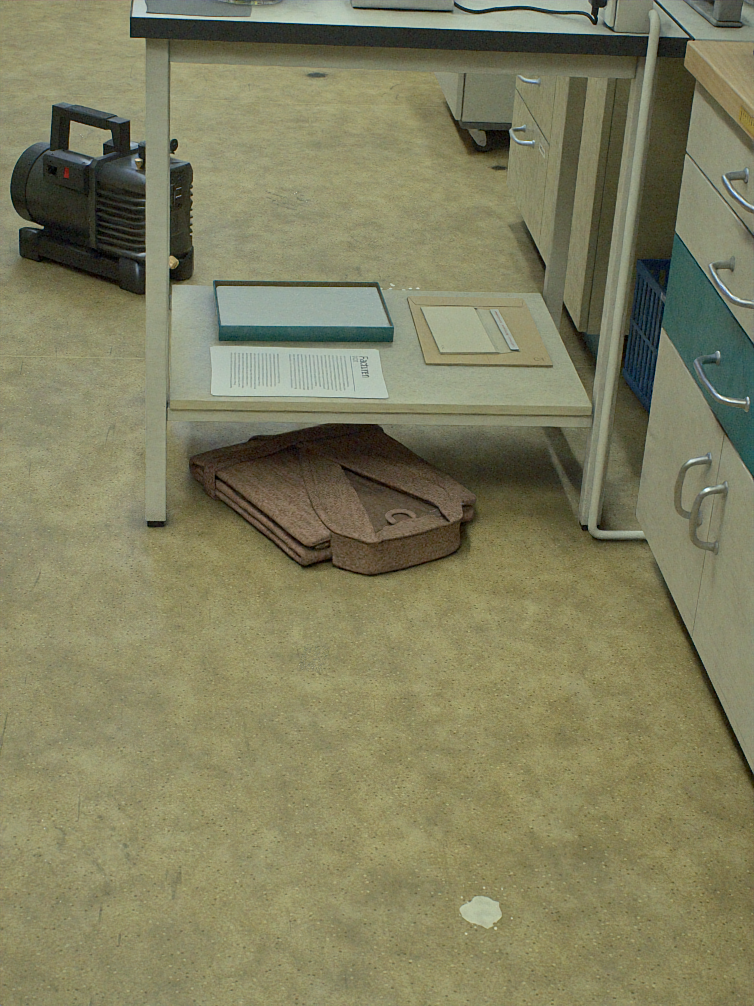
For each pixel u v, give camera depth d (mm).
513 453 3580
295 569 3129
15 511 3253
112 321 4052
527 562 3198
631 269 3087
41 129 5286
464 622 3007
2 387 3711
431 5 2936
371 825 2519
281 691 2797
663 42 2893
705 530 2739
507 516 3346
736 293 2599
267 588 3067
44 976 2222
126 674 2813
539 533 3295
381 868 2439
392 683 2834
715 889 2442
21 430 3542
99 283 4249
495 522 3322
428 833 2511
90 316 4070
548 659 2922
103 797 2539
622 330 3137
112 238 4185
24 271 4288
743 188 2573
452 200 4938
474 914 2367
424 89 5920
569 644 2966
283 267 4413
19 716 2699
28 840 2448
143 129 5347
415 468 3327
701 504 2761
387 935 2323
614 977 2279
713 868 2480
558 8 3022
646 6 2877
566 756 2690
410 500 3264
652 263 3806
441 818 2542
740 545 2569
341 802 2560
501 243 4657
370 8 2943
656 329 3694
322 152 5253
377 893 2393
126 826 2486
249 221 4692
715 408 2695
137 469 3425
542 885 2427
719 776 2669
